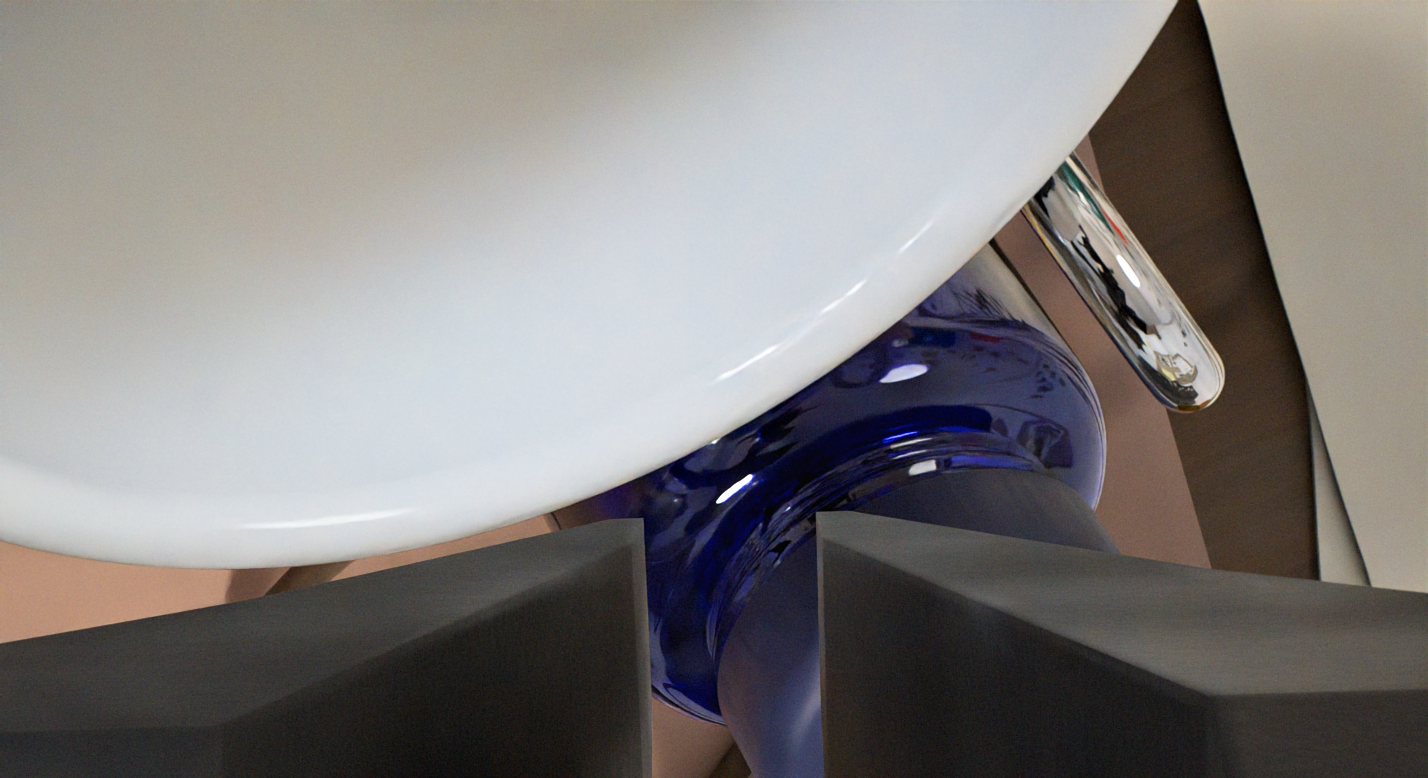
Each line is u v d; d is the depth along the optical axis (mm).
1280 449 513
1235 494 517
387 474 258
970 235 258
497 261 272
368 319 269
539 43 284
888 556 139
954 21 260
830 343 260
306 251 273
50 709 98
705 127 273
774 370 261
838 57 268
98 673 107
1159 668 98
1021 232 459
